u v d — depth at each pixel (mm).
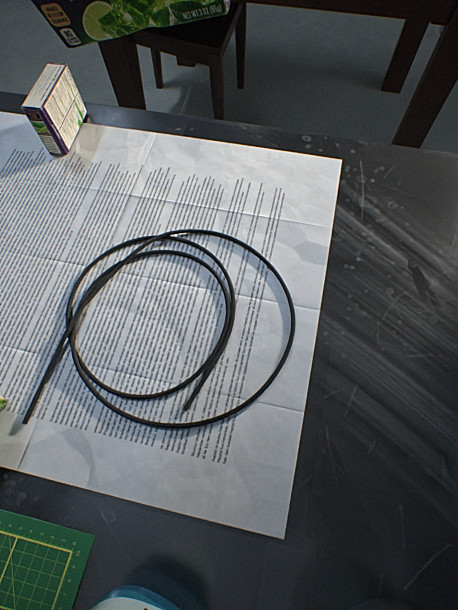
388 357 390
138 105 1406
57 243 455
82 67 1933
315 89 1824
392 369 385
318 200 471
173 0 163
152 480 348
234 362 391
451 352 391
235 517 335
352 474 347
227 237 447
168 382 385
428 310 410
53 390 384
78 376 389
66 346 402
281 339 400
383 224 456
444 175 484
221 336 398
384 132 1700
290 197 474
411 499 337
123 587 269
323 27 2018
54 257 447
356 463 351
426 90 1122
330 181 482
